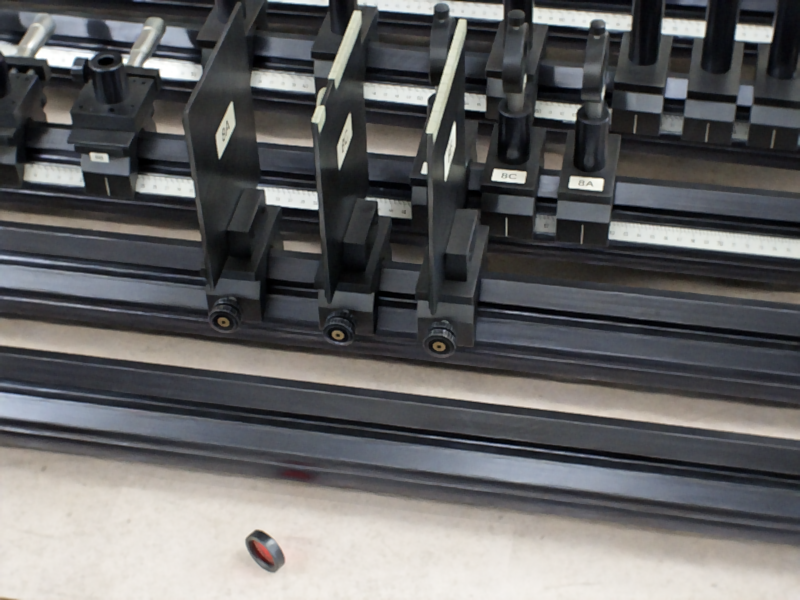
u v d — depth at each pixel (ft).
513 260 4.026
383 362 3.764
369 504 3.438
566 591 3.250
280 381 3.318
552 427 3.219
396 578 3.287
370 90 4.276
